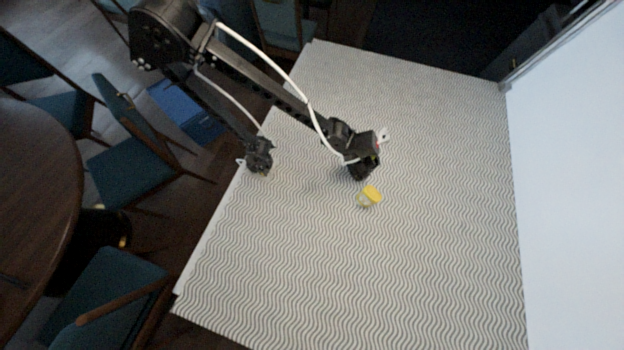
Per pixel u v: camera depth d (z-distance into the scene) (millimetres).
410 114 903
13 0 2479
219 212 709
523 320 591
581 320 483
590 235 516
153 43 261
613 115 549
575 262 527
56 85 1918
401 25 2409
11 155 783
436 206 729
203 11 1601
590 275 493
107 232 1234
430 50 2228
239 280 621
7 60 1076
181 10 252
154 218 1420
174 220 1417
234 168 1591
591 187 545
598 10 651
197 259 646
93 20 2343
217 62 301
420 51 2218
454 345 564
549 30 1038
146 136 850
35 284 607
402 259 654
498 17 2513
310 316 586
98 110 1804
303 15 1794
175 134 1713
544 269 588
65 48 2136
